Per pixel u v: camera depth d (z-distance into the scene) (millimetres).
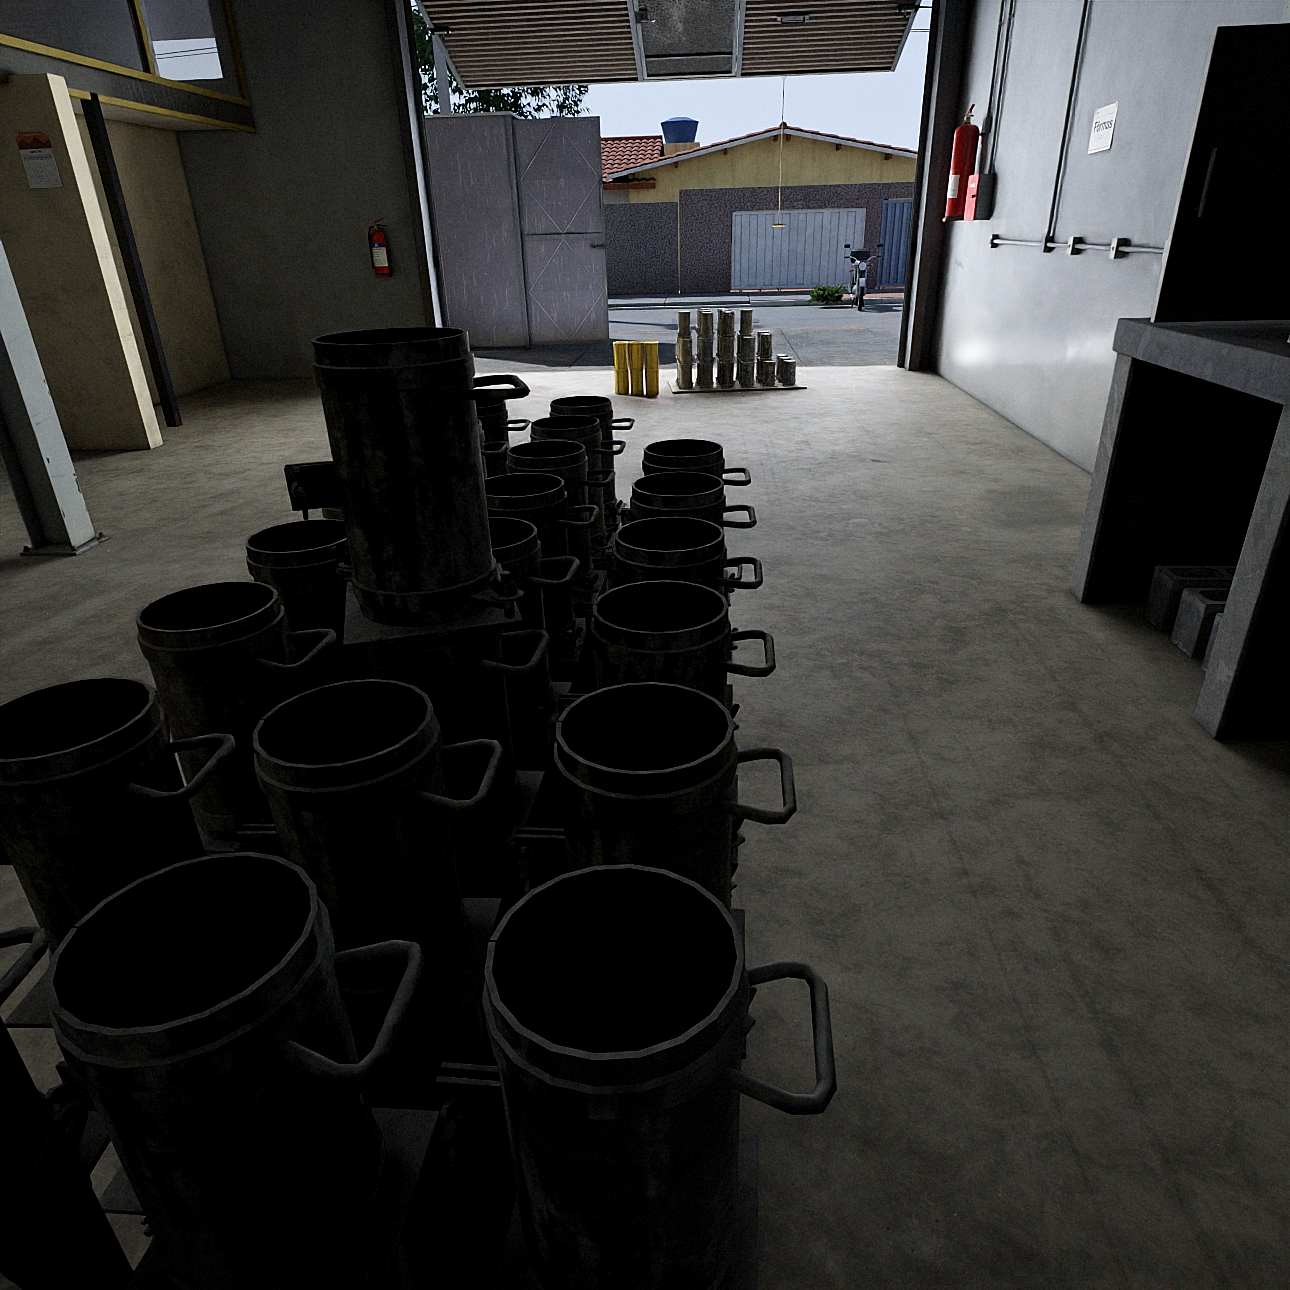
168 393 6623
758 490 4677
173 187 7898
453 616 650
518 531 899
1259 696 2289
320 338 608
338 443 600
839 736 2423
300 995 363
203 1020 333
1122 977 1633
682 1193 354
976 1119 1384
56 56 5471
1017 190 5957
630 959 428
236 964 447
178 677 680
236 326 8644
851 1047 1511
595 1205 349
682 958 415
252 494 4887
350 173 7971
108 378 5833
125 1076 333
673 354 9717
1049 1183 1289
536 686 899
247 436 6326
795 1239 1228
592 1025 444
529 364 9313
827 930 1762
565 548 1037
